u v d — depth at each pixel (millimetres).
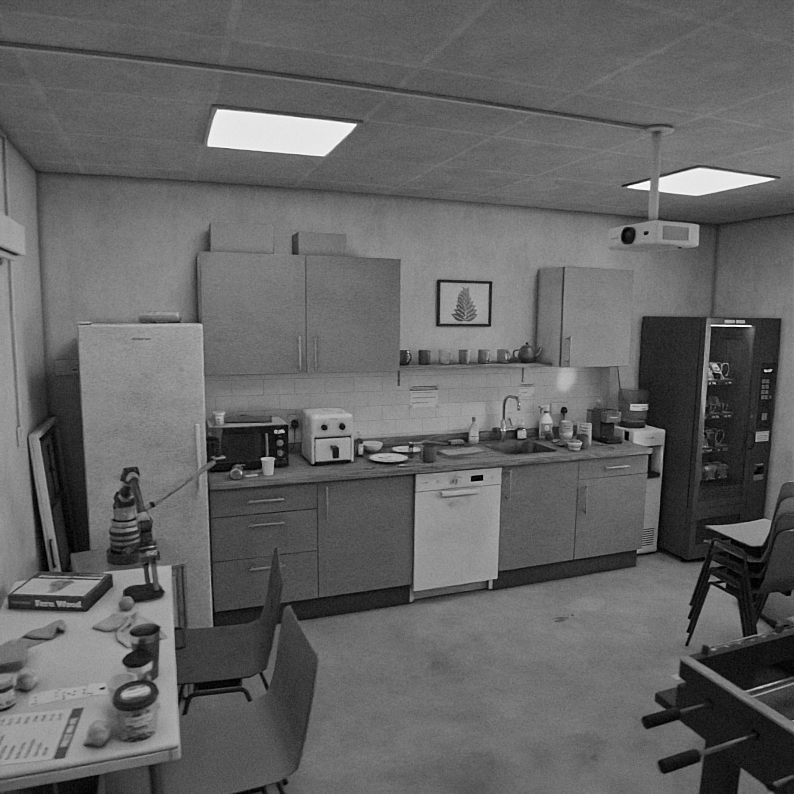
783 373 4614
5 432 2608
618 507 4389
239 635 2647
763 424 4660
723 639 3508
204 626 3404
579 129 2612
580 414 4868
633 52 1827
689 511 4543
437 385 4415
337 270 3752
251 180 3689
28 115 2433
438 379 4413
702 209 4440
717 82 2037
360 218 4084
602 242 4748
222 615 3563
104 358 3063
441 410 4452
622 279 4468
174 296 3755
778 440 4673
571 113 2407
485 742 2651
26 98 2237
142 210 3632
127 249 3631
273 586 2554
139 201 3620
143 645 1778
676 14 1581
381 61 1934
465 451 4161
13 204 2869
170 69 1992
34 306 3303
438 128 2636
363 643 3475
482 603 3979
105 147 2933
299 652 1961
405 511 3821
